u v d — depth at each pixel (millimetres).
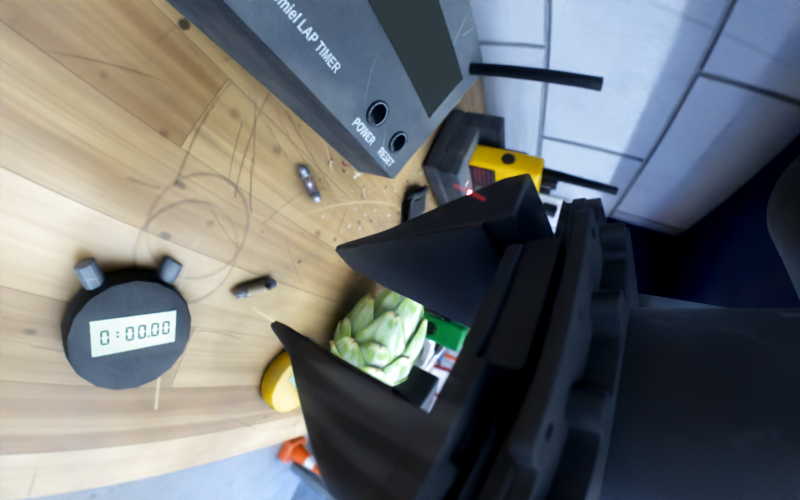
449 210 88
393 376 247
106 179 96
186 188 130
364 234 285
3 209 65
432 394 290
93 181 92
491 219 71
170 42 99
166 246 129
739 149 288
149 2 84
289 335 86
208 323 162
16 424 73
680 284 474
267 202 177
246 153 153
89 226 95
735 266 312
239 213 162
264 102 151
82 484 100
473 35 188
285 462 1794
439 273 97
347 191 243
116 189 101
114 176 99
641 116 352
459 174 321
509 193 75
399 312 256
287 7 101
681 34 223
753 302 254
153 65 97
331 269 257
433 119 220
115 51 82
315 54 125
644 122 358
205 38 111
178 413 154
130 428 126
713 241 390
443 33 168
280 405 219
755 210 287
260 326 202
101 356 96
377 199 286
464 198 88
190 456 168
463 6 164
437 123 227
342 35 128
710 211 421
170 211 126
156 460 143
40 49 60
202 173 135
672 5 203
